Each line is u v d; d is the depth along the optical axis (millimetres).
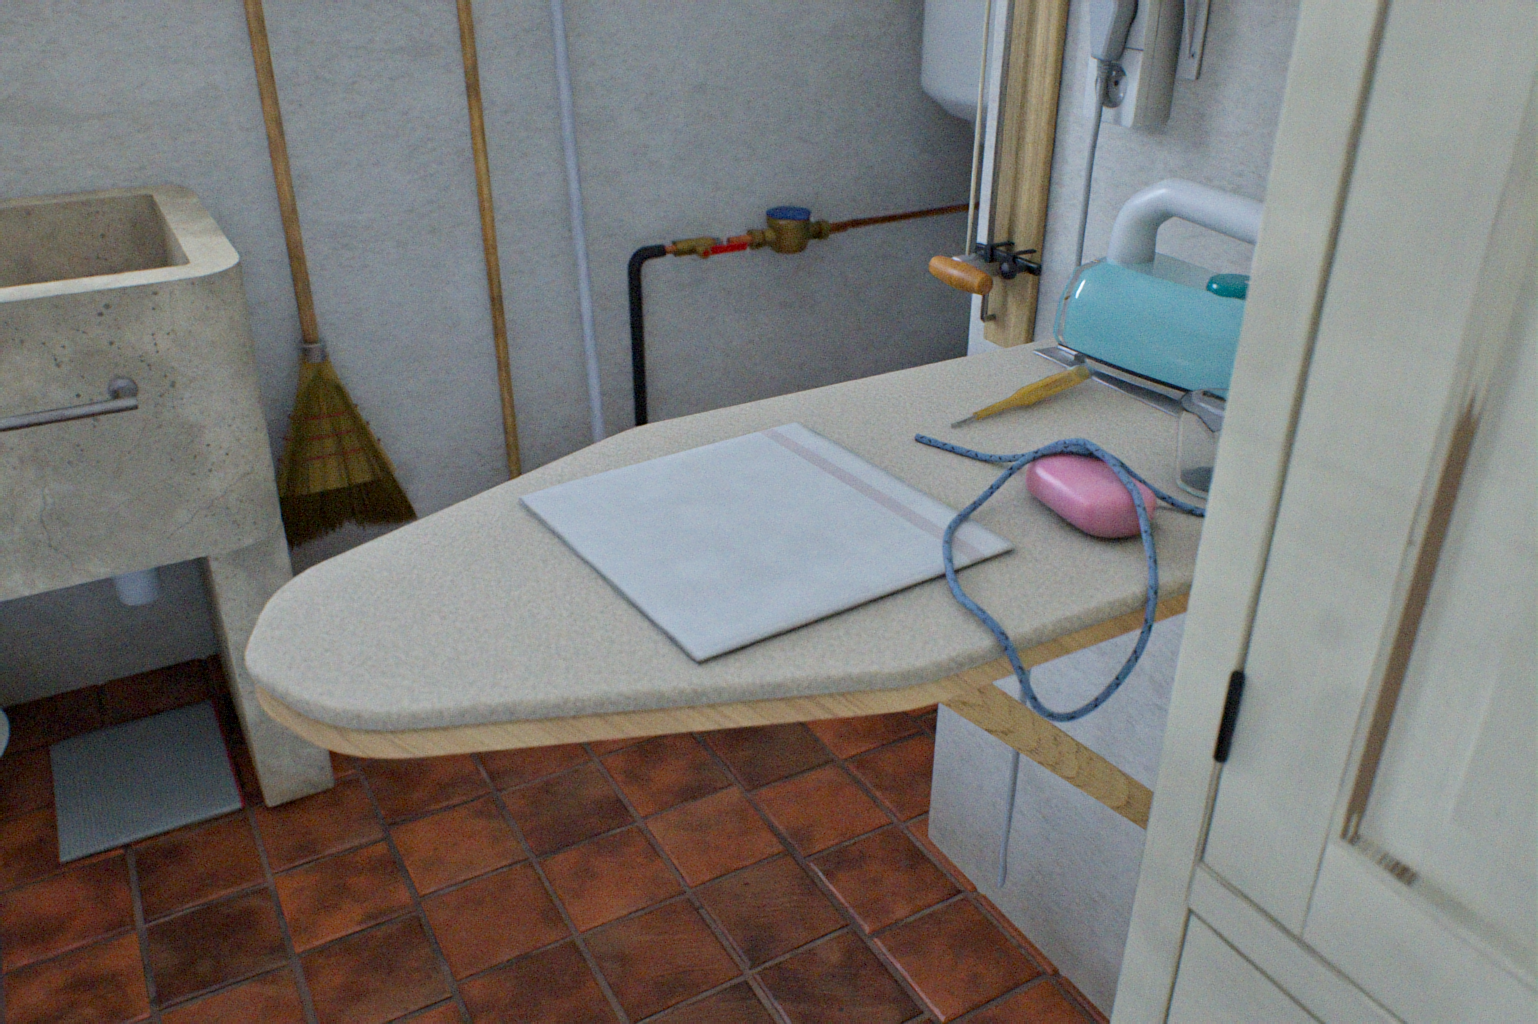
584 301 2158
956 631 659
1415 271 457
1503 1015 496
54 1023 1502
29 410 1403
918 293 2670
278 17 1853
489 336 2224
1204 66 1074
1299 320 504
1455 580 479
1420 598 492
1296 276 500
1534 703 456
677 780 1908
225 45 1834
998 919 1660
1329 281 494
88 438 1447
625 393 2410
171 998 1535
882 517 763
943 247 2653
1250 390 533
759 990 1557
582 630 659
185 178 1879
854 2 2314
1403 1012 539
